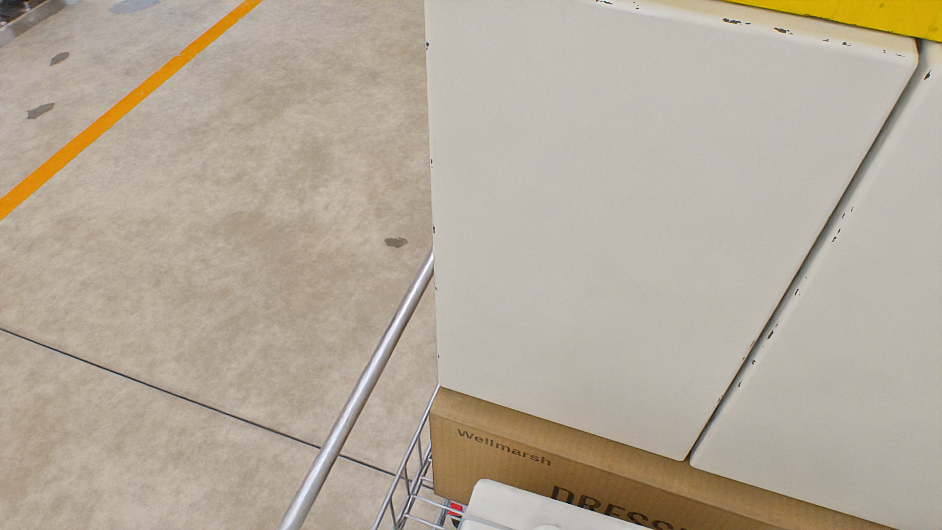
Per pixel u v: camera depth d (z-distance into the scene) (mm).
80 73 2758
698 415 514
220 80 2732
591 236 415
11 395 1725
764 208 356
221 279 2009
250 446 1645
